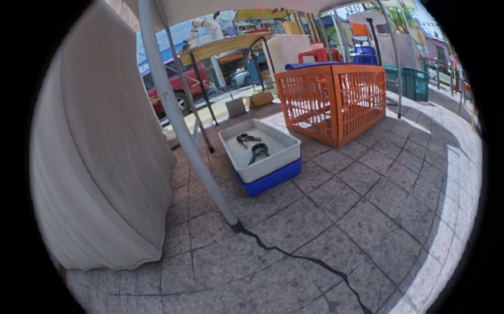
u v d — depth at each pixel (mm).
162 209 337
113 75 203
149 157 353
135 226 187
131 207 199
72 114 74
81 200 101
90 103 127
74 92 68
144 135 382
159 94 146
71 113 71
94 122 142
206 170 217
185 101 3289
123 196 187
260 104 1284
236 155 498
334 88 344
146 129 409
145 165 321
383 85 468
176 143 1000
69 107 63
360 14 396
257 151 480
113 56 187
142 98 412
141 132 362
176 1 227
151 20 90
